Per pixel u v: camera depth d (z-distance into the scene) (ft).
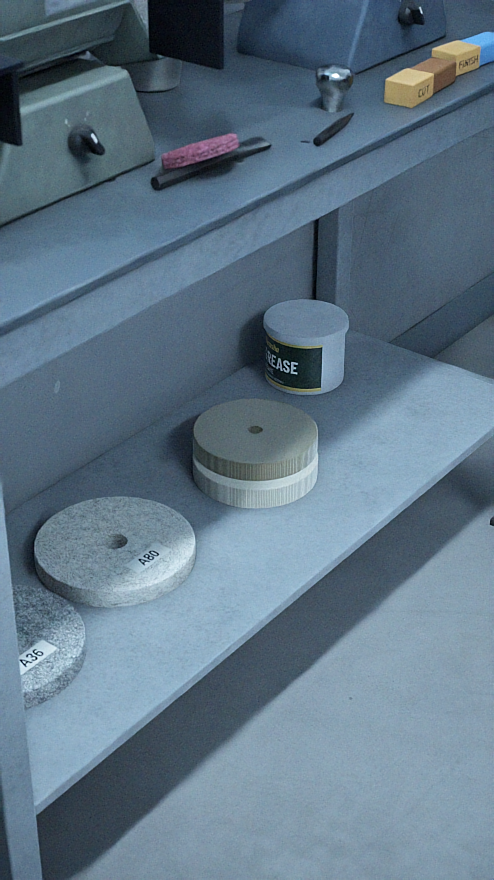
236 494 6.038
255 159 4.601
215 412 6.374
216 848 5.510
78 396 6.230
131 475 6.276
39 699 5.000
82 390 6.239
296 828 5.600
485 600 6.844
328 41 5.347
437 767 5.890
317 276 7.417
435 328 8.817
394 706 6.205
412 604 6.815
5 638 4.156
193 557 5.677
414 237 8.238
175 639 5.322
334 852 5.496
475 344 9.091
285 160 4.595
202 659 5.226
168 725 6.095
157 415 6.761
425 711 6.179
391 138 4.847
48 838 5.546
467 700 6.240
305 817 5.650
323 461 6.383
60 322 3.891
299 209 4.666
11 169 4.064
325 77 4.915
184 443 6.506
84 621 5.409
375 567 7.065
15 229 4.108
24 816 4.549
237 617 5.436
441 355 8.961
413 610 6.776
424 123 4.996
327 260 7.328
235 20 6.011
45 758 4.786
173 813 5.664
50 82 4.232
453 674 6.386
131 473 6.289
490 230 9.029
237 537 5.882
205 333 6.854
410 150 5.126
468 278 9.004
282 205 4.577
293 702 6.223
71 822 5.619
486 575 7.014
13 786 4.443
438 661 6.462
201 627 5.383
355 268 7.808
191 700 6.230
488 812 5.677
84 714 4.972
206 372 6.974
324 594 6.878
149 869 5.418
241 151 4.575
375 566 7.072
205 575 5.660
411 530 7.337
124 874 5.396
